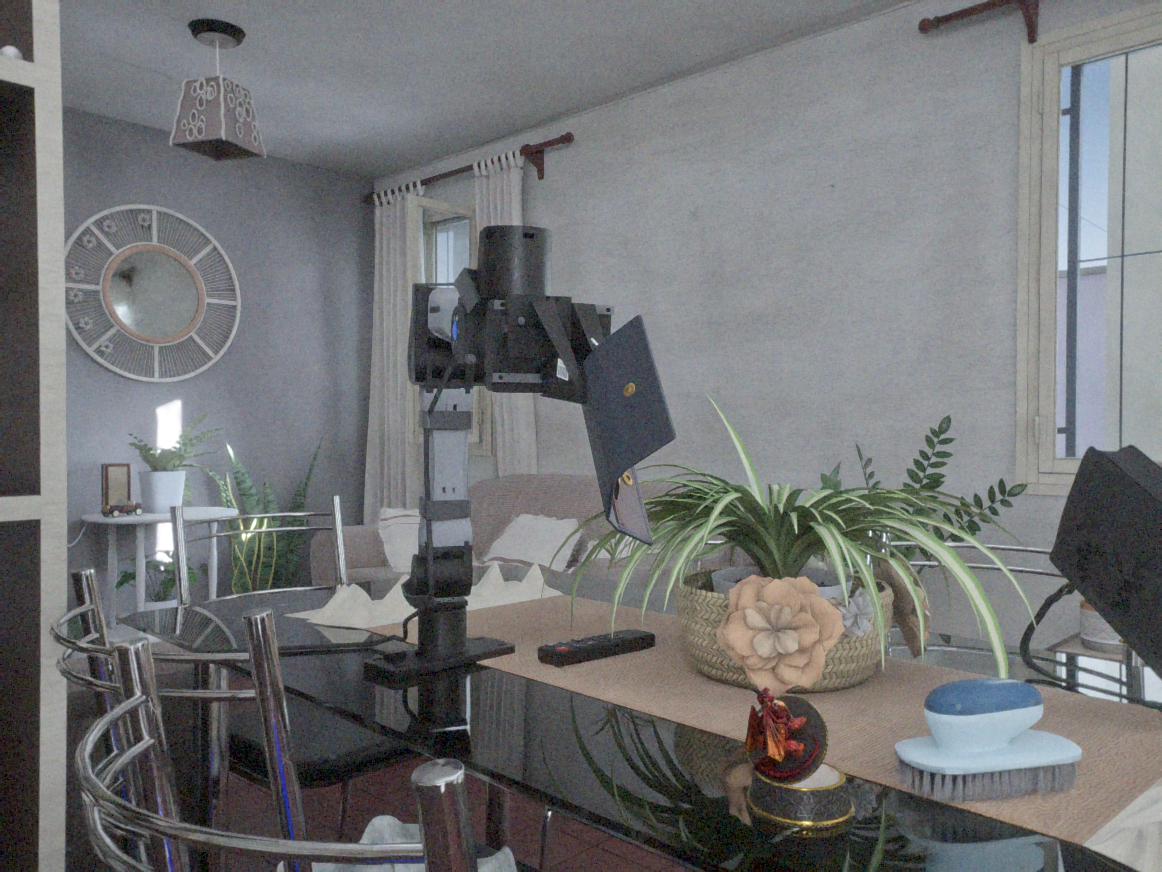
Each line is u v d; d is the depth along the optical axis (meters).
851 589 1.176
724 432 3.609
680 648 1.226
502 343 0.718
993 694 0.743
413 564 1.138
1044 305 2.790
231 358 4.647
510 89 3.858
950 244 3.000
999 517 2.902
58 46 1.024
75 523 4.139
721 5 3.109
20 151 1.045
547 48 3.449
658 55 3.513
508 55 3.513
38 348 1.014
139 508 3.949
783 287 3.423
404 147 4.644
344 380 5.112
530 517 3.873
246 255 4.701
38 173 1.009
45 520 1.015
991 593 2.921
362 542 3.933
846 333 3.251
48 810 1.022
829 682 1.013
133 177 4.308
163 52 3.513
